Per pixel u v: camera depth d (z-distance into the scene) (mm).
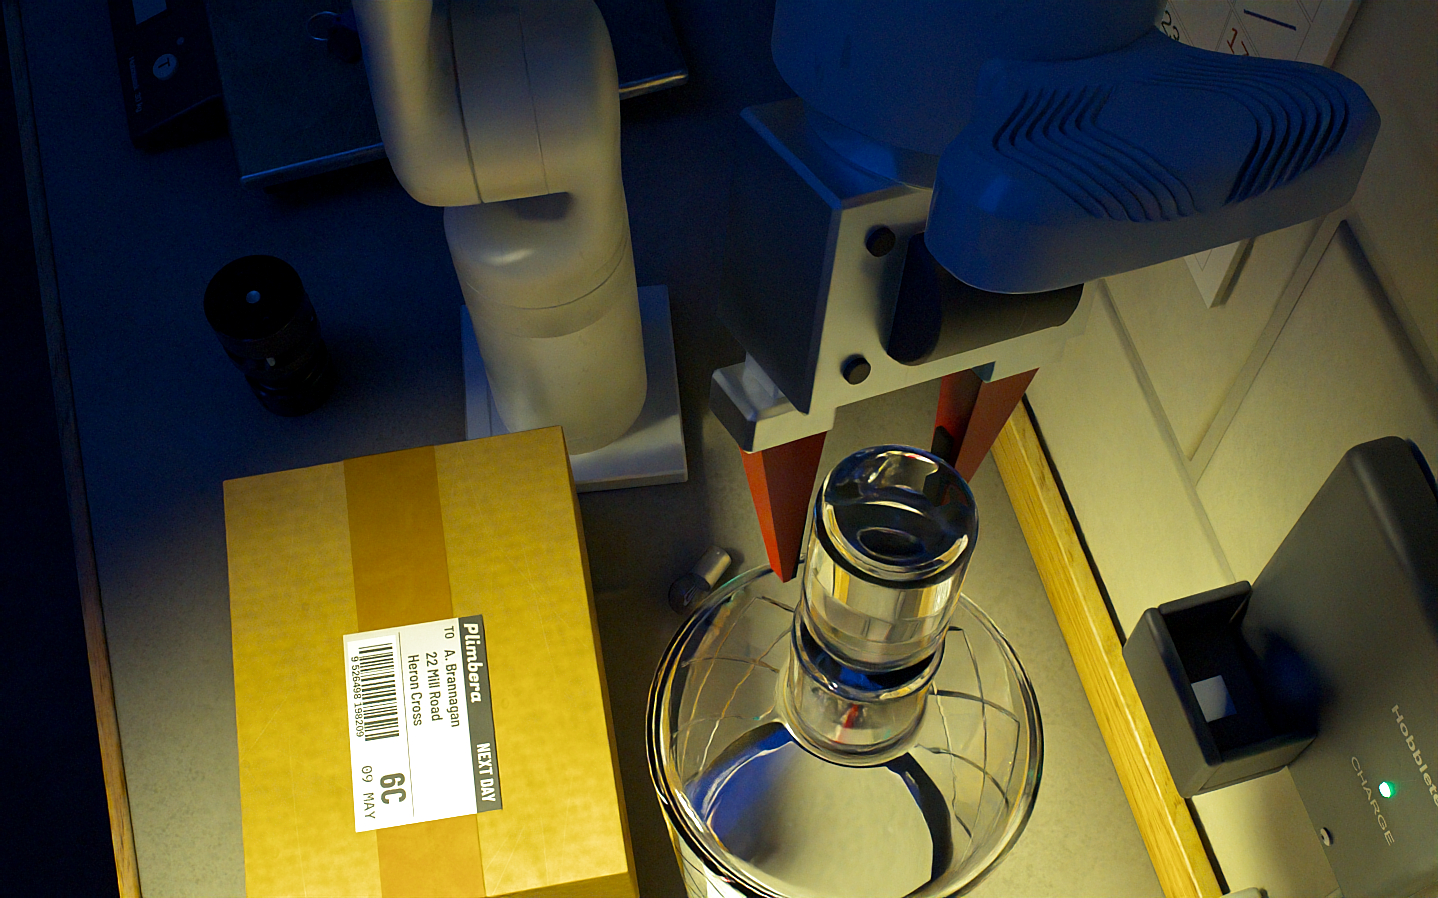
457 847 837
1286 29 571
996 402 425
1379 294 576
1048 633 993
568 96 752
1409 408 571
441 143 754
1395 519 557
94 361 1083
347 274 1107
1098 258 295
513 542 905
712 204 1123
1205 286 690
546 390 956
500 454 928
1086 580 943
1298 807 758
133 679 993
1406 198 540
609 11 1138
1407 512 557
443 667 876
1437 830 574
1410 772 583
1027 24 311
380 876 832
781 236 359
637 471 1025
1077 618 953
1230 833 854
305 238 1119
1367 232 576
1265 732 688
